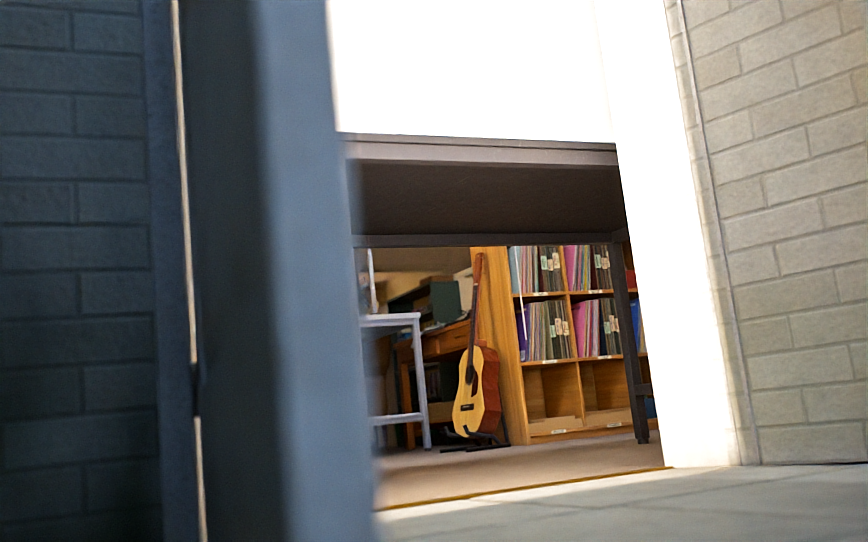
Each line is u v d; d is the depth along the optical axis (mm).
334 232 434
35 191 1458
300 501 403
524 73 2356
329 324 424
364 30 2189
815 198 1851
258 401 527
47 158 1476
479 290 4928
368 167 2350
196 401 1476
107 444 1416
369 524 409
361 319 428
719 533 1049
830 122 1835
